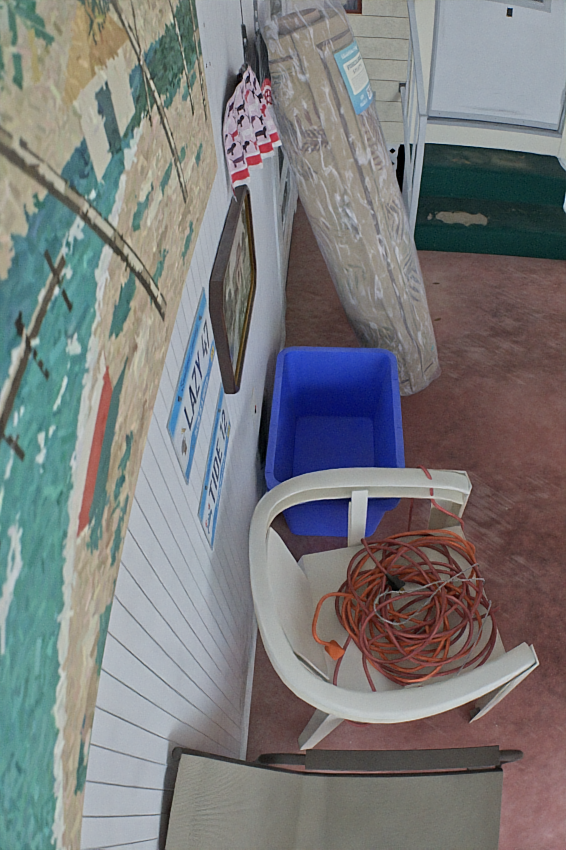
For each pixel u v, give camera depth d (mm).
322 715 1310
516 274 2922
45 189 348
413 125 3013
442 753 988
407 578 1370
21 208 320
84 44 366
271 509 1154
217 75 952
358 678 1260
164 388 750
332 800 1145
